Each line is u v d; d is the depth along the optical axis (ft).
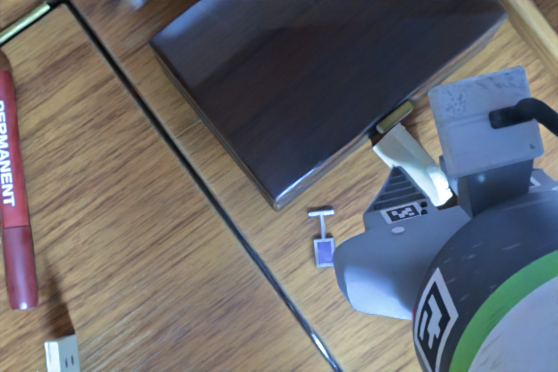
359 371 1.880
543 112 1.123
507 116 1.209
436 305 1.162
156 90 1.958
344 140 1.724
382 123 1.756
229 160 1.937
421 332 1.199
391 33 1.747
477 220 1.196
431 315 1.170
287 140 1.725
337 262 1.459
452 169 1.279
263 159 1.721
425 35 1.746
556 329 0.938
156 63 1.965
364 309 1.437
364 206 1.921
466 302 1.099
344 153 1.825
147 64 1.965
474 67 1.954
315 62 1.743
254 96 1.736
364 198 1.923
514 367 0.950
